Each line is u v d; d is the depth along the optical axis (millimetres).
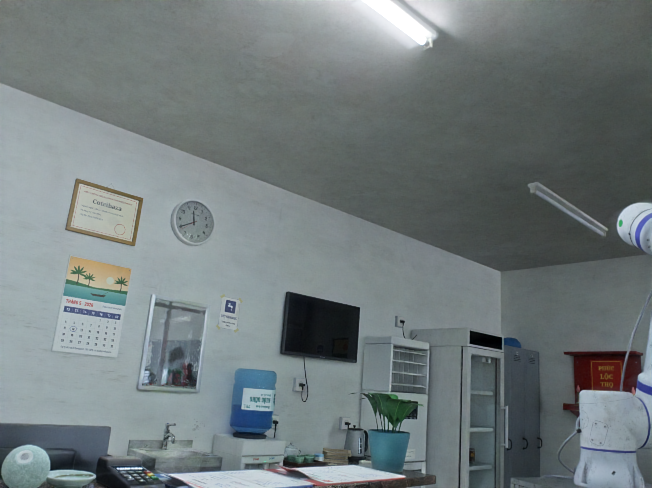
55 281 2815
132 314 3081
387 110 2767
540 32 2077
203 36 2270
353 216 4483
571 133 2841
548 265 5599
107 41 2344
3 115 2742
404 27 2024
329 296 4170
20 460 911
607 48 2132
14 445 1116
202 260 3448
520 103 2596
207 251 3482
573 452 4999
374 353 4235
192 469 2823
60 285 2830
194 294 3375
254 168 3652
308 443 3829
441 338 4492
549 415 5251
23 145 2793
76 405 2799
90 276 2940
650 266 4880
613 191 3555
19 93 2811
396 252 4805
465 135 2964
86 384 2850
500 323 5877
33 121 2844
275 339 3758
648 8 1889
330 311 4064
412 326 4817
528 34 2096
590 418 1593
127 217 3132
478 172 3436
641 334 4805
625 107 2544
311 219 4151
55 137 2914
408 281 4866
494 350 4569
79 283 2894
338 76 2496
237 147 3342
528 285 5742
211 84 2643
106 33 2288
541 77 2371
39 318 2735
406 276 4856
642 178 3315
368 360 4264
